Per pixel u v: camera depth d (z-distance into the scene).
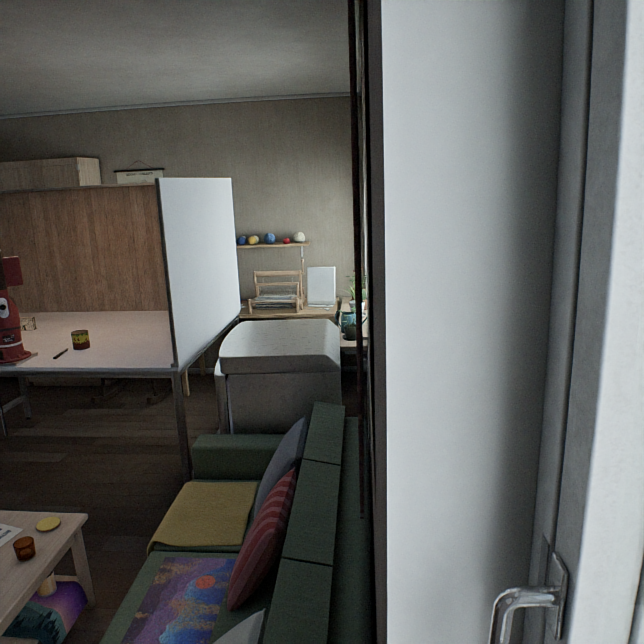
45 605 2.150
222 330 3.648
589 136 0.322
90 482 3.416
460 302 0.403
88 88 3.893
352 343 3.559
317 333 3.050
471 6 0.353
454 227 0.390
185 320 2.887
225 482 2.540
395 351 0.416
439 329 0.409
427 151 0.378
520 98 0.365
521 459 0.431
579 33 0.325
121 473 3.519
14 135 4.921
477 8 0.353
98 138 4.879
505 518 0.445
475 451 0.432
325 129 4.732
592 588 0.354
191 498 2.410
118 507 3.136
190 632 1.672
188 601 1.804
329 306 4.693
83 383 5.129
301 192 4.881
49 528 2.182
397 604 0.474
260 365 2.704
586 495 0.339
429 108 0.371
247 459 2.565
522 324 0.404
